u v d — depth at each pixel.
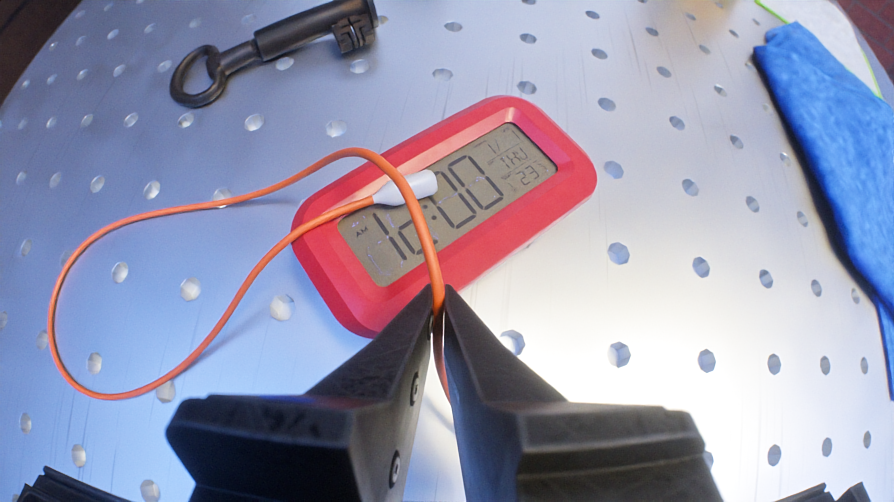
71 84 0.232
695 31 0.294
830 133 0.234
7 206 0.187
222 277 0.184
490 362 0.084
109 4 0.278
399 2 0.270
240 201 0.193
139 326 0.170
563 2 0.286
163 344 0.168
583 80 0.249
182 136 0.214
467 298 0.189
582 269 0.198
